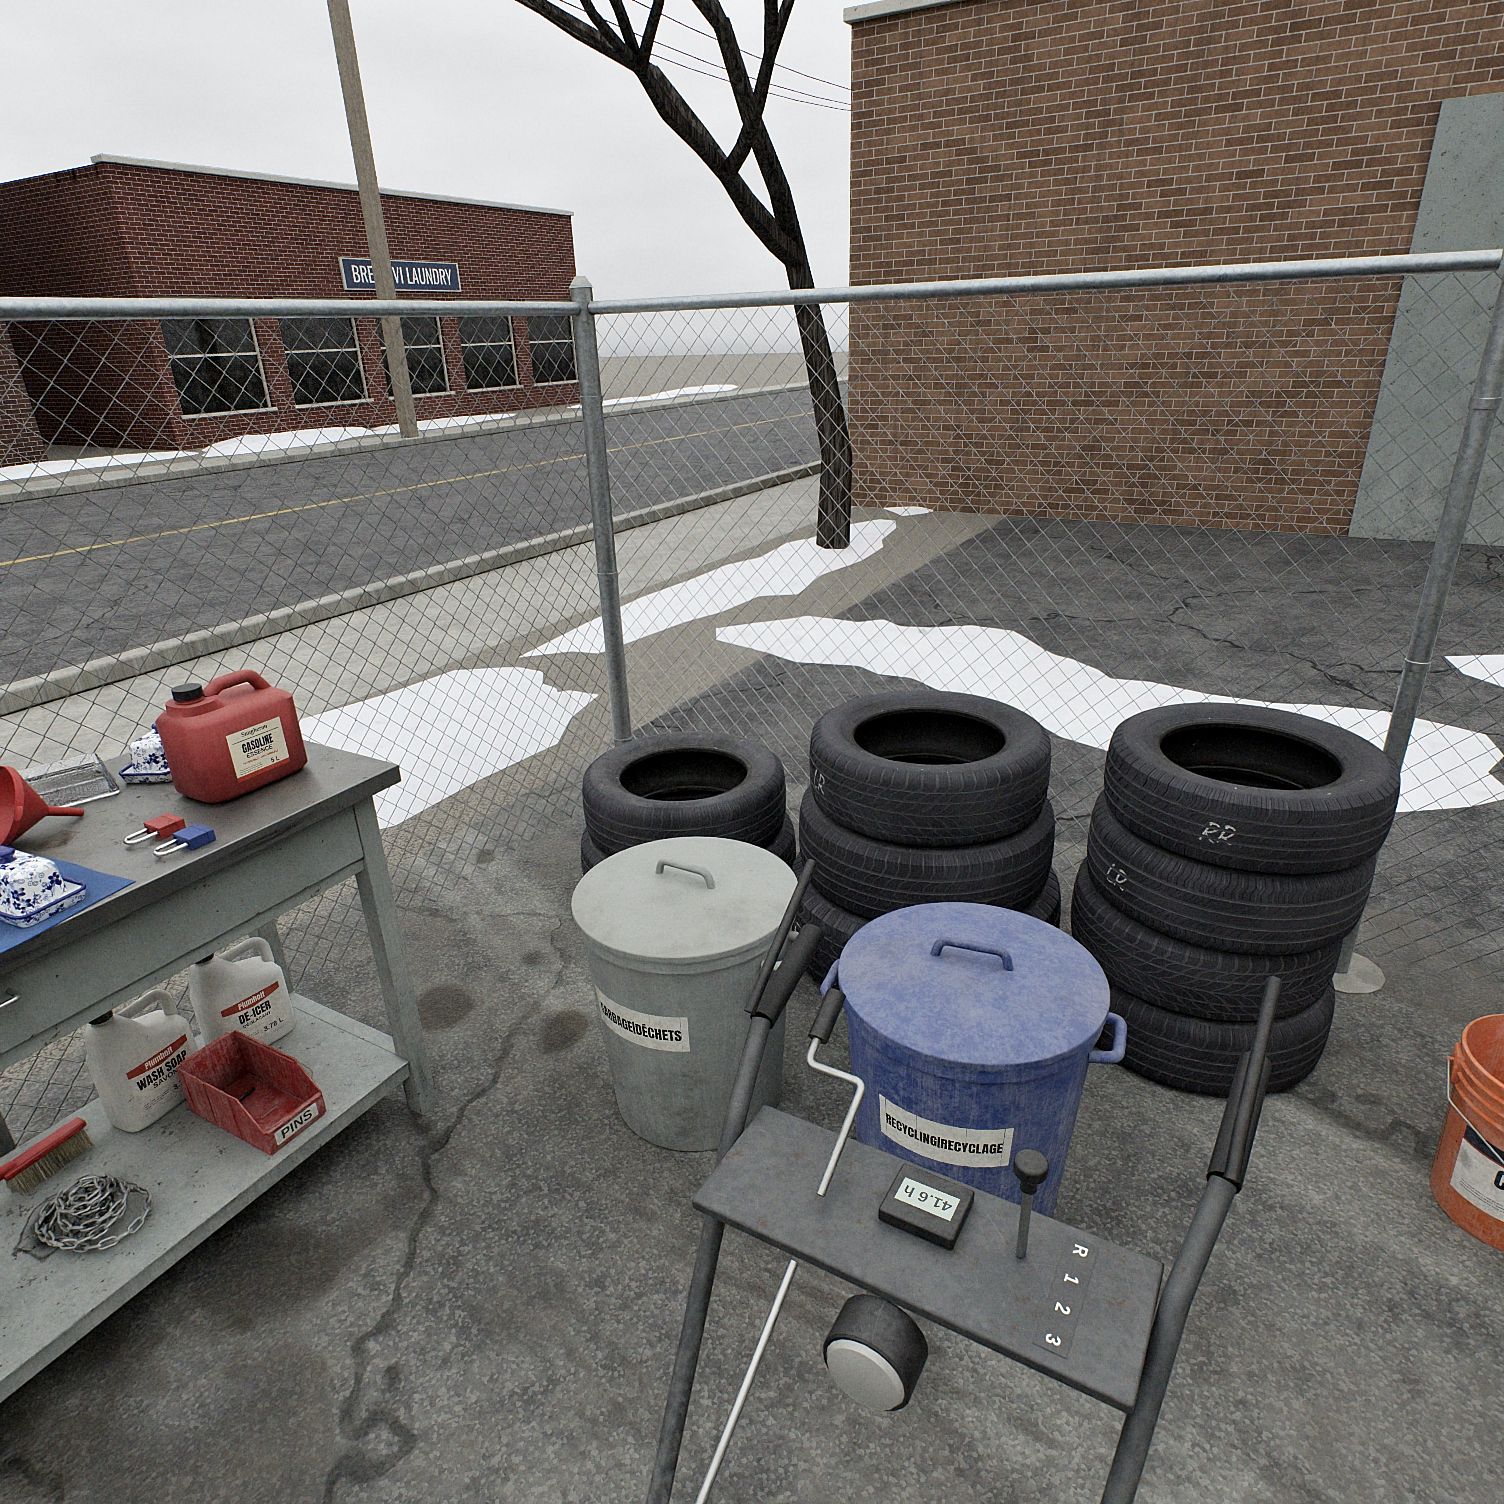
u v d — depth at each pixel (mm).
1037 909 2592
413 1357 1773
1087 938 2399
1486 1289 1827
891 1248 967
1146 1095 2310
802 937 1284
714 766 3418
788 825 3167
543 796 3923
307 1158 2215
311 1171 2180
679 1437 1065
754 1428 1639
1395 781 2070
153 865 1645
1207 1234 917
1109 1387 835
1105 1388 834
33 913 1471
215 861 1692
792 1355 1753
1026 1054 1626
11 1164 1922
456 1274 1928
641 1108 2179
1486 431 2120
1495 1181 1860
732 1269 1918
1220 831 2037
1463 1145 1910
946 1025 1683
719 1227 1099
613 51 6783
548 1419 1664
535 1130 2271
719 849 2273
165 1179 1960
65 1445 1650
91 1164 2003
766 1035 1177
